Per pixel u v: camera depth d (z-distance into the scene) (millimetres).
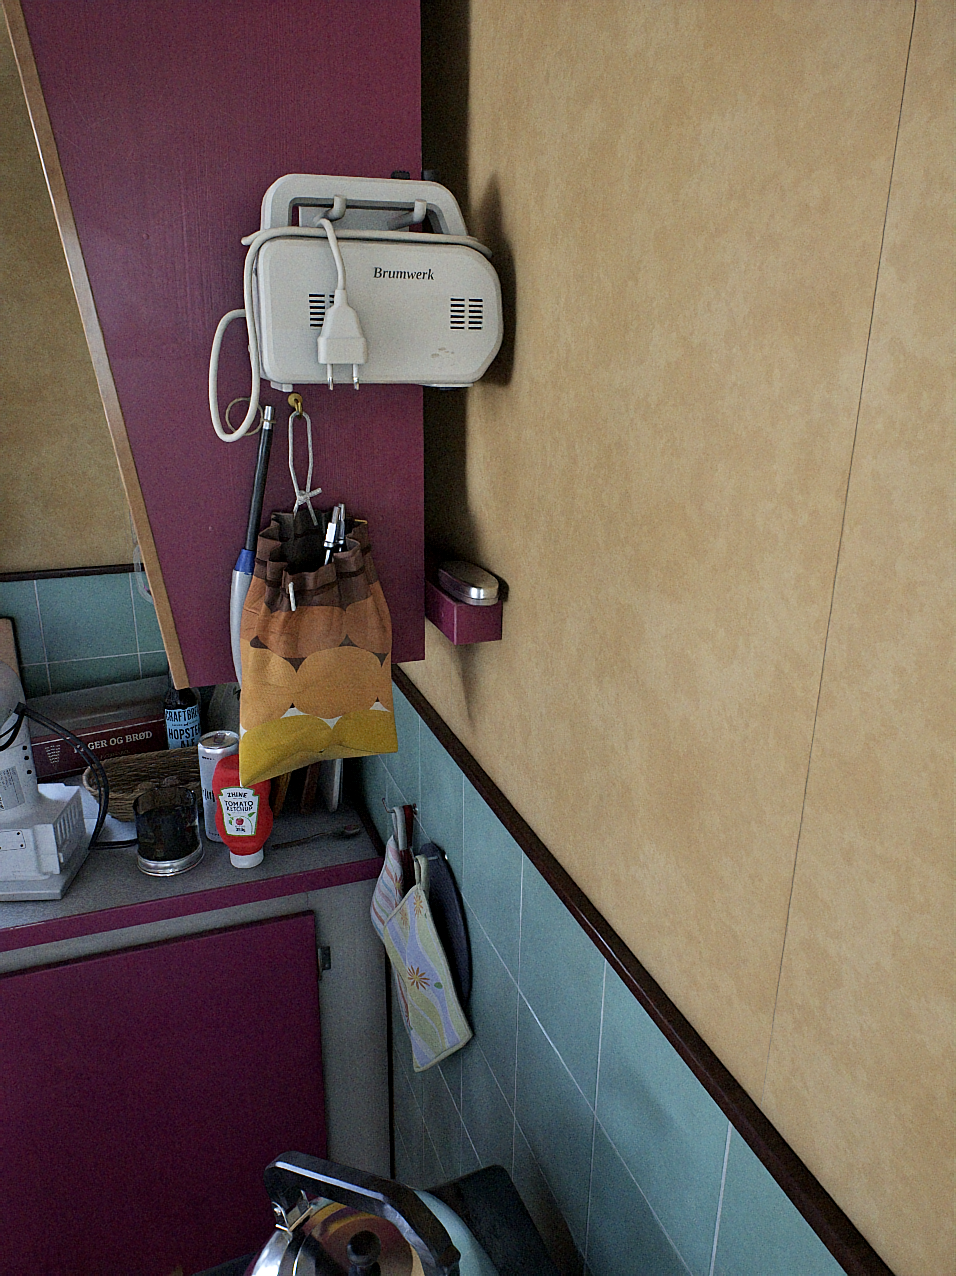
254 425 765
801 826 457
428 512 981
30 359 1475
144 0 651
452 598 805
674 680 554
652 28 506
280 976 1307
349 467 804
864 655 404
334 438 792
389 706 846
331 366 665
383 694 835
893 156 362
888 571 387
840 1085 449
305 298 655
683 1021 578
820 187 401
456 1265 516
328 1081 1415
